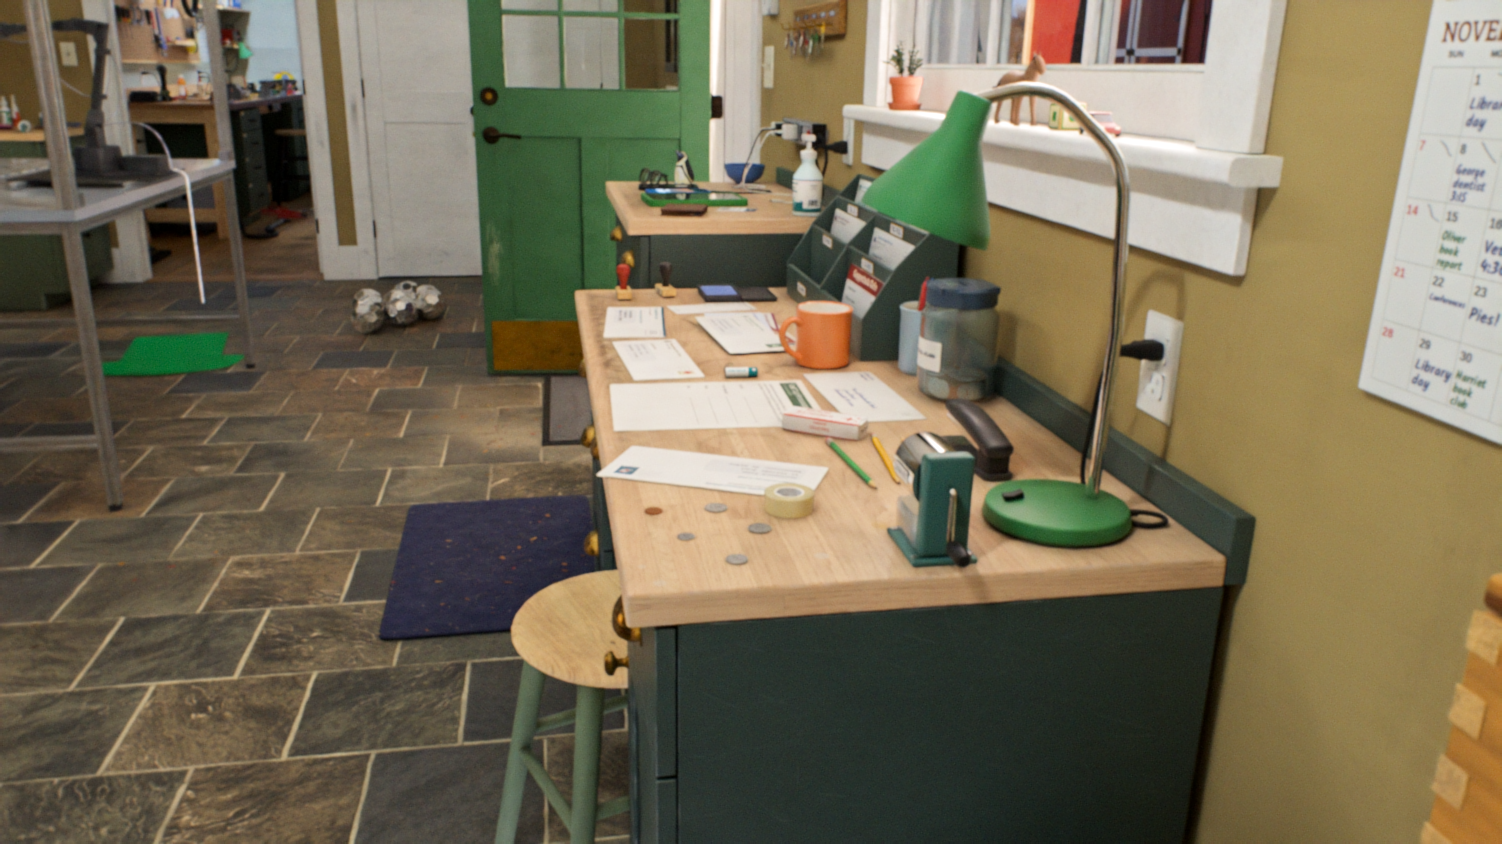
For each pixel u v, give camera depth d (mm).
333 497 3227
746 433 1409
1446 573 841
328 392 4241
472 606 2580
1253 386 1063
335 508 3147
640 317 2038
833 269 2000
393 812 1880
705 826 1057
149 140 7932
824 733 1050
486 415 4002
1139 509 1152
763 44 3296
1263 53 1004
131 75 7714
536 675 1657
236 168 8089
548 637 1540
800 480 1245
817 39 2521
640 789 1372
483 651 2400
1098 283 1353
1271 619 1049
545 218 4326
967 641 1048
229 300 5822
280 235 7982
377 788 1941
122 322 4410
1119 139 1237
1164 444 1221
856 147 2367
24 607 2550
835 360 1711
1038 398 1480
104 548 2860
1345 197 932
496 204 4283
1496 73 772
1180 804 1155
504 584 2692
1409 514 875
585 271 4393
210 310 5577
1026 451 1363
